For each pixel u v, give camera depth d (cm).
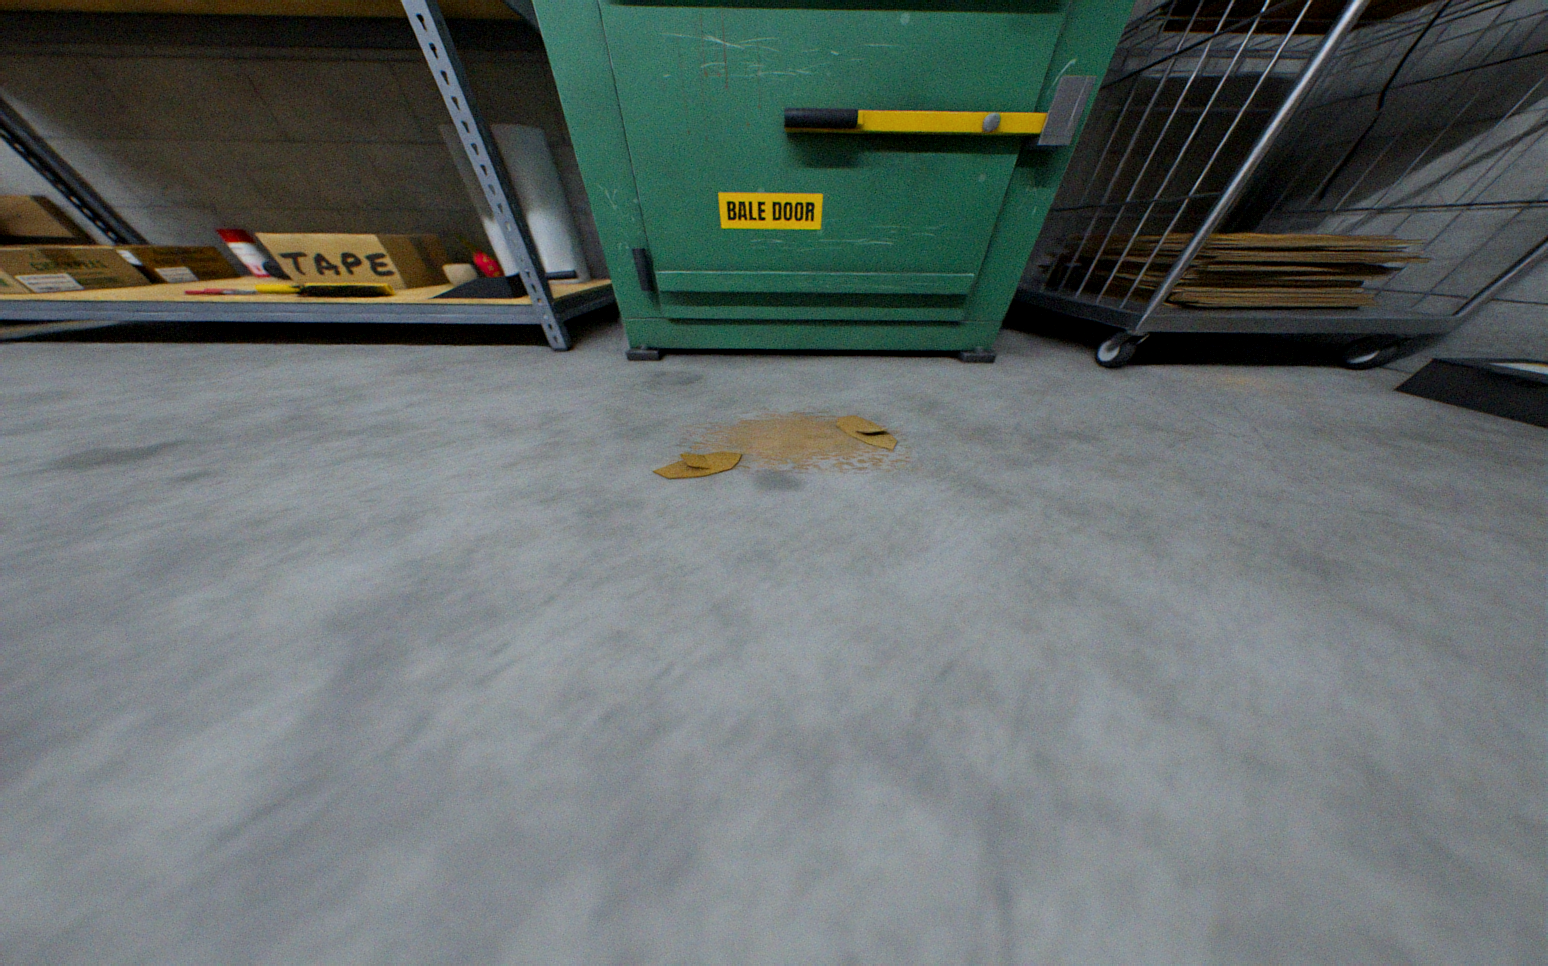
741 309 93.7
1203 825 21.7
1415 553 40.9
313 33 102.9
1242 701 27.5
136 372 88.9
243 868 19.8
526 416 69.5
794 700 27.3
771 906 18.9
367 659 29.6
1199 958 17.6
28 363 94.0
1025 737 25.4
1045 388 85.3
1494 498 49.9
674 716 26.3
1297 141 118.8
